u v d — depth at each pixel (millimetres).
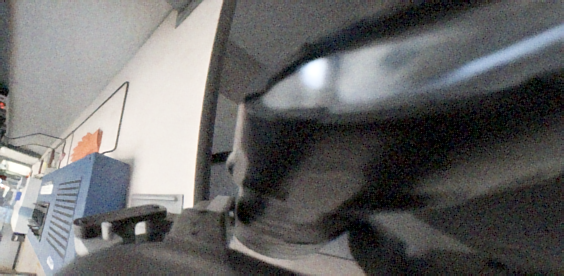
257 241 105
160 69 350
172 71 317
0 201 3206
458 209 564
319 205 57
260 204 74
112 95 515
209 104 245
